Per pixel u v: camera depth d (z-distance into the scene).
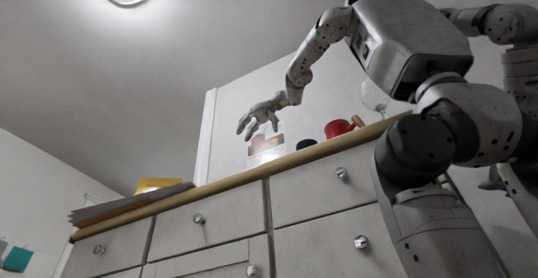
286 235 0.669
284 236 0.670
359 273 0.544
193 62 2.342
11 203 2.639
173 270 0.766
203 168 1.932
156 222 0.919
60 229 2.938
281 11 2.058
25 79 2.386
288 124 1.817
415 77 0.554
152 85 2.498
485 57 1.414
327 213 0.654
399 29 0.559
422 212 0.344
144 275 0.805
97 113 2.701
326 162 0.741
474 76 1.379
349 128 0.858
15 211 2.644
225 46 2.249
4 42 2.137
